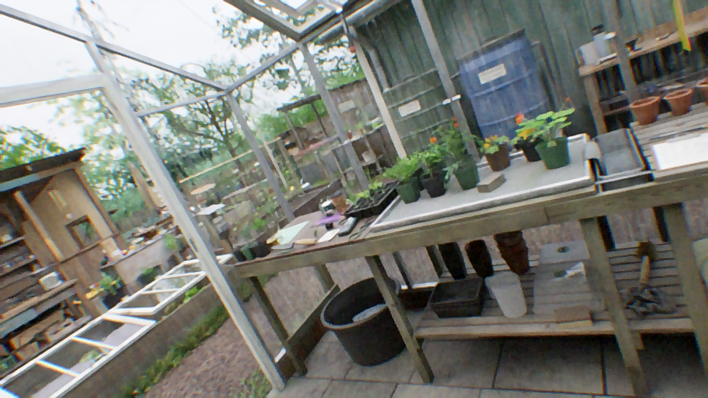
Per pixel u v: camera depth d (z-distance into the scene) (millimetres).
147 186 9368
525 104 2957
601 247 1178
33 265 4741
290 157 8533
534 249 2478
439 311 1703
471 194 1488
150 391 2925
